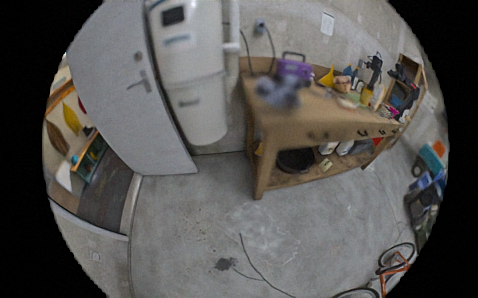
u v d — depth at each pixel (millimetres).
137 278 325
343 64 704
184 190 1072
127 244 545
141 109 583
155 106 602
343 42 540
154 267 489
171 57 337
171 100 526
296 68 488
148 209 877
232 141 1304
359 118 385
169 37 271
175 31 259
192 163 1096
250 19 482
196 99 517
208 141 744
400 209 590
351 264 453
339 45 572
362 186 1012
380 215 688
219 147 1347
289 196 1044
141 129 692
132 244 571
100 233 298
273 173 977
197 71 421
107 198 815
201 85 479
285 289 452
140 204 894
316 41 585
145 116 629
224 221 893
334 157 1077
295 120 347
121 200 863
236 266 627
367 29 341
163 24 216
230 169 1259
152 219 816
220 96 607
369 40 425
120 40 220
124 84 420
